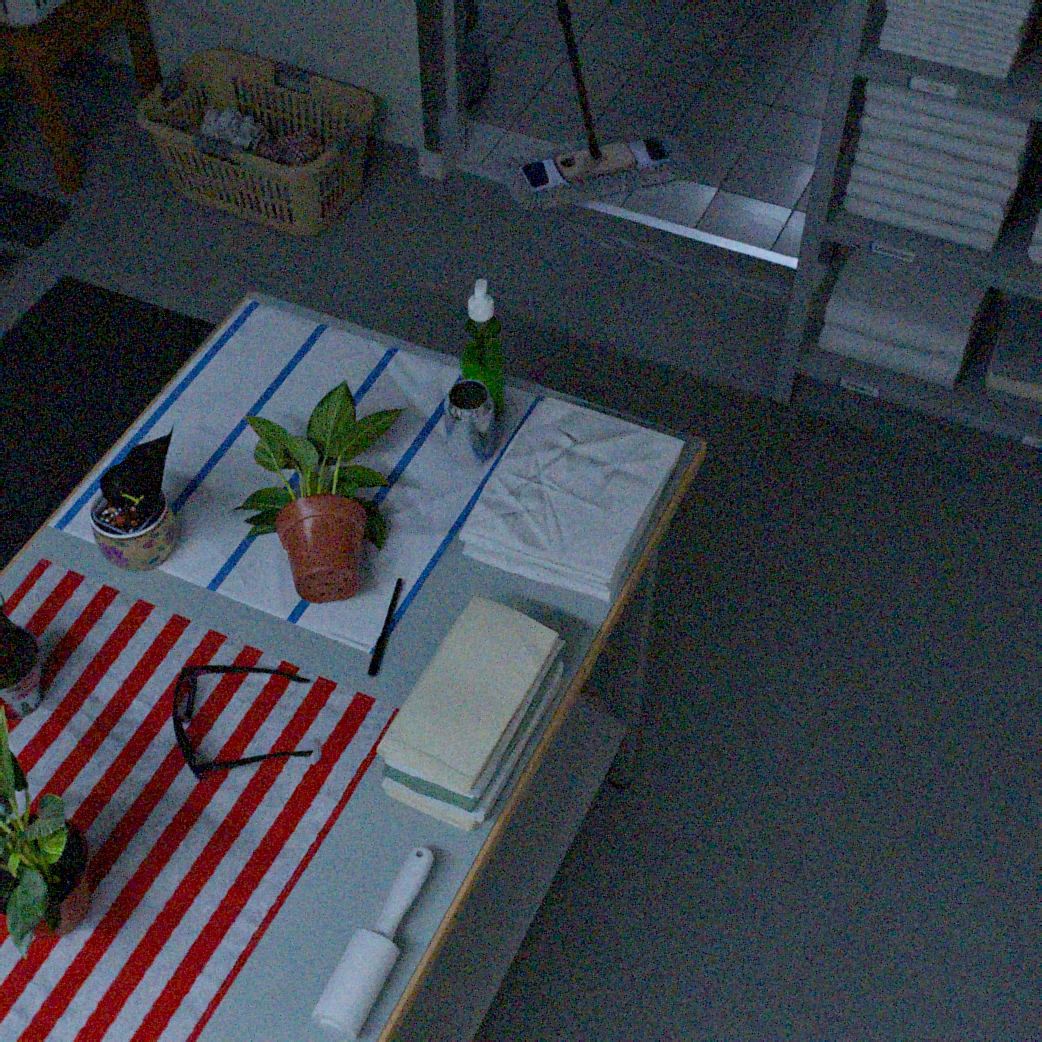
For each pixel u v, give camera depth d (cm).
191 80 383.5
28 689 175.6
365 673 183.6
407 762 164.4
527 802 248.4
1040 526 314.3
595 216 381.1
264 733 177.8
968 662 292.2
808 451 328.4
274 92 394.6
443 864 167.0
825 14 440.7
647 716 284.7
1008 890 261.3
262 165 354.8
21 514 317.3
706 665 292.1
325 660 184.8
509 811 171.7
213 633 187.4
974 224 288.4
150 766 175.2
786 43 431.1
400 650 185.7
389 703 180.7
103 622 188.4
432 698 168.3
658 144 397.5
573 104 412.4
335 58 376.7
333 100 378.1
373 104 369.0
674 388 341.2
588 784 250.5
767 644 295.3
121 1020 155.7
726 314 357.1
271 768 174.9
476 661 171.5
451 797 165.3
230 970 159.1
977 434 331.4
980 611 300.2
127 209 384.0
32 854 151.4
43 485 322.8
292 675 181.6
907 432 331.9
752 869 264.1
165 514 189.4
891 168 287.1
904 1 261.7
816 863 264.8
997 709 285.2
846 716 284.4
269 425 195.6
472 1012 225.5
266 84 385.2
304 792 172.9
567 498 194.4
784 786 274.8
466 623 175.0
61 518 199.7
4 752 147.5
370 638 186.8
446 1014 225.3
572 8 443.6
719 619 299.3
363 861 167.3
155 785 173.6
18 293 363.4
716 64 424.4
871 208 295.8
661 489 199.3
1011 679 289.6
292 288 364.0
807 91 415.7
